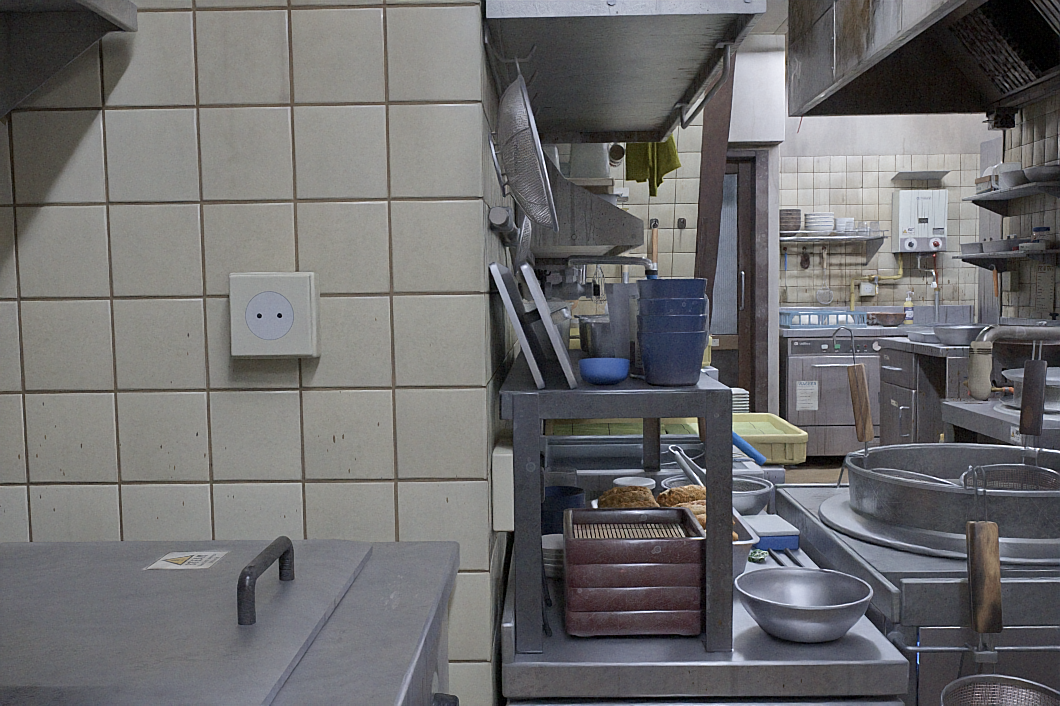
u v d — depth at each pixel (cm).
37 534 105.7
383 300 103.4
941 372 407.2
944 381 407.5
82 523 105.5
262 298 100.0
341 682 65.7
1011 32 430.4
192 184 102.8
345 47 101.7
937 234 588.6
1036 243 377.1
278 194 102.7
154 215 103.1
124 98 102.3
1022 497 128.6
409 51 101.5
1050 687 116.1
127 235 103.3
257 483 105.0
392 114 102.0
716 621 110.0
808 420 549.5
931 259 603.3
